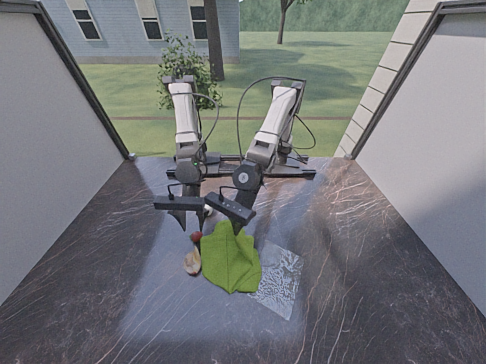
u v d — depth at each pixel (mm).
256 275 513
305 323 439
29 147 528
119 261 552
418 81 620
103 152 812
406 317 448
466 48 488
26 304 468
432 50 574
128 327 433
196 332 426
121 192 776
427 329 431
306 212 696
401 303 471
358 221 665
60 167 619
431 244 576
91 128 747
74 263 547
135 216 680
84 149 714
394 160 716
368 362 389
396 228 642
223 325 436
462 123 496
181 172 425
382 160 777
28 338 418
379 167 793
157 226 647
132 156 946
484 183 451
